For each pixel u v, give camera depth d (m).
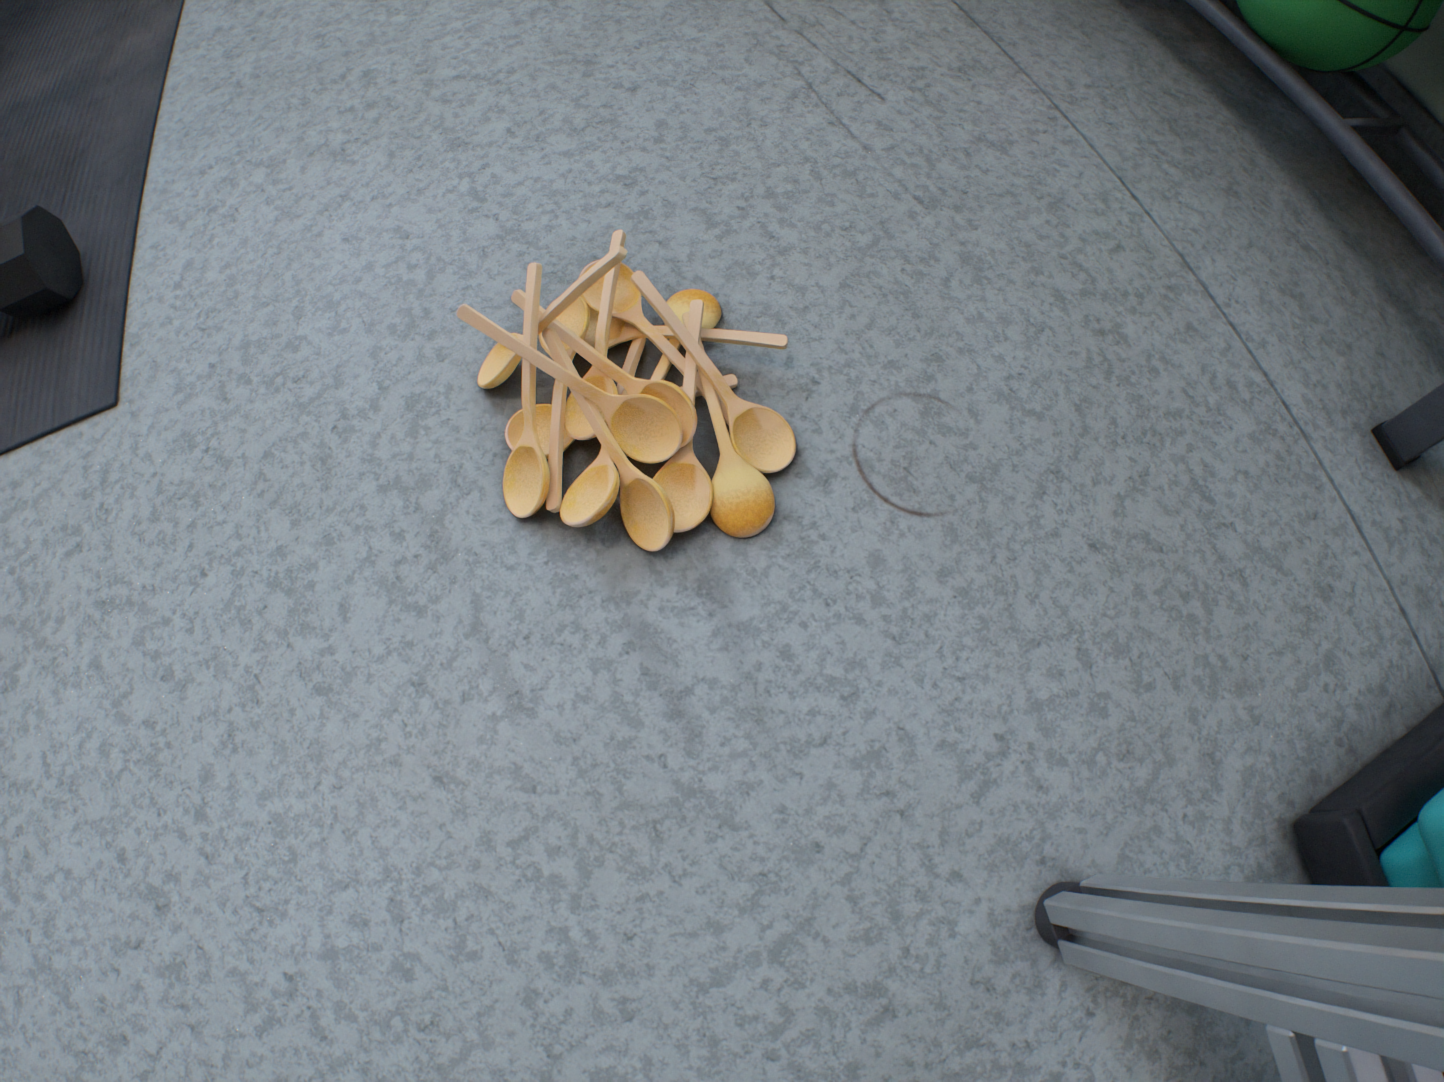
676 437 0.450
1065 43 0.714
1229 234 0.602
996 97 0.656
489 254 0.543
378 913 0.363
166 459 0.465
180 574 0.433
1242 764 0.411
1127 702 0.426
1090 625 0.445
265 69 0.651
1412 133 0.548
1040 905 0.374
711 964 0.363
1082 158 0.626
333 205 0.564
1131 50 0.724
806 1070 0.341
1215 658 0.439
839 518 0.467
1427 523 0.489
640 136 0.602
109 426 0.475
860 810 0.398
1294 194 0.642
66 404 0.476
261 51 0.666
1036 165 0.616
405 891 0.369
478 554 0.448
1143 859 0.388
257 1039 0.328
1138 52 0.724
